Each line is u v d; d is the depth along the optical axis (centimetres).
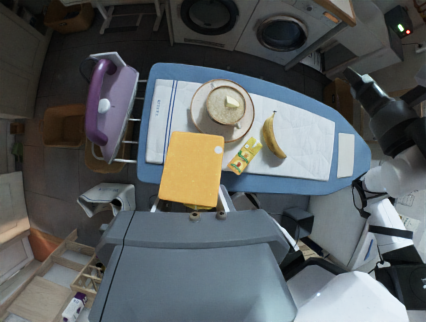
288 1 52.7
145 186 134.0
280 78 134.3
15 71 66.1
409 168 11.1
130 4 101.1
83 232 131.7
